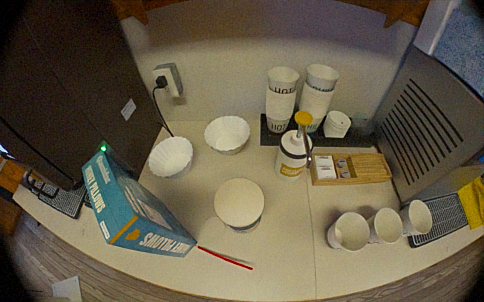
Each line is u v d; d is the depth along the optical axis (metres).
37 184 0.455
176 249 0.309
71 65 0.228
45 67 0.165
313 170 0.482
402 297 0.678
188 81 0.538
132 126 0.480
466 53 0.155
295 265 0.347
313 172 0.481
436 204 0.375
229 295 0.306
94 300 0.705
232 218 0.309
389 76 0.446
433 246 0.294
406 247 0.320
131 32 0.381
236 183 0.358
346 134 0.580
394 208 0.406
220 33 0.407
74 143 0.262
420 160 0.332
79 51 0.239
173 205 0.459
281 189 0.486
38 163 0.170
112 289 0.810
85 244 0.347
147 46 0.426
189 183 0.507
